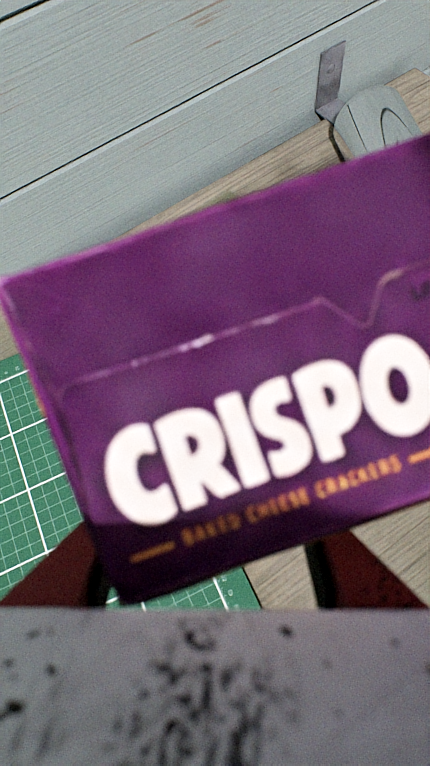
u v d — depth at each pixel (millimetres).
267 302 87
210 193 505
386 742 53
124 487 86
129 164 458
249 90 475
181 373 86
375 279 87
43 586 101
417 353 87
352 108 457
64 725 55
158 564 88
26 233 449
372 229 87
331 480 88
